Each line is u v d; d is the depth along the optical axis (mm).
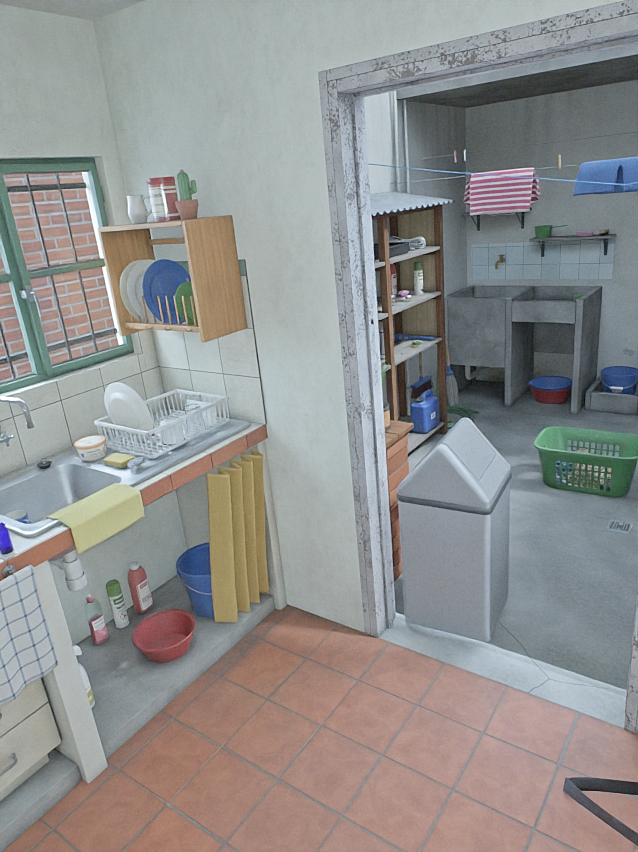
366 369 2247
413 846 1778
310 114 1969
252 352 2456
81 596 2652
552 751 2027
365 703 2289
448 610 2540
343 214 2020
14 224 2238
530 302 4684
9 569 1717
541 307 4650
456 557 2430
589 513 3397
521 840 1766
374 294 2223
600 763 1970
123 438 2341
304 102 1967
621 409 4688
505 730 2120
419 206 3719
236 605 2594
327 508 2527
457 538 2397
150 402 2618
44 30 2207
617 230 4738
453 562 2445
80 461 2348
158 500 2934
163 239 2487
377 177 4119
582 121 4623
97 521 1931
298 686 2399
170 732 2246
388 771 2014
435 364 5244
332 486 2469
